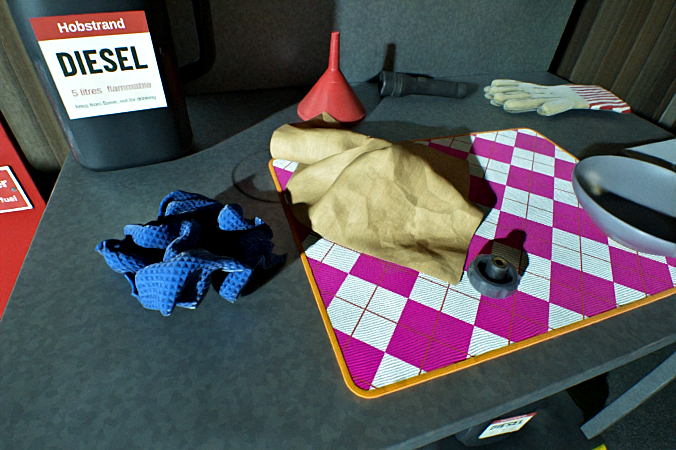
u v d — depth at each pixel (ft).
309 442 0.766
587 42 3.250
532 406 2.306
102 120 1.314
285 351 0.923
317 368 0.893
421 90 2.170
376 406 0.830
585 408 3.475
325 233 1.205
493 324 1.002
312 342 0.946
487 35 2.443
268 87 2.211
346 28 2.130
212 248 1.112
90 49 1.165
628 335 1.001
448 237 1.254
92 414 0.783
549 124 2.045
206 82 2.079
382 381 0.866
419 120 1.986
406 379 0.872
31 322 0.944
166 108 1.395
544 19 2.498
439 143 1.780
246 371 0.878
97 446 0.736
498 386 0.877
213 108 1.977
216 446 0.751
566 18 2.547
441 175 1.297
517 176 1.589
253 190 1.431
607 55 3.420
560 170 1.648
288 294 1.060
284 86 2.238
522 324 1.006
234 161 1.583
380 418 0.810
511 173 1.605
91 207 1.308
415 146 1.358
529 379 0.893
